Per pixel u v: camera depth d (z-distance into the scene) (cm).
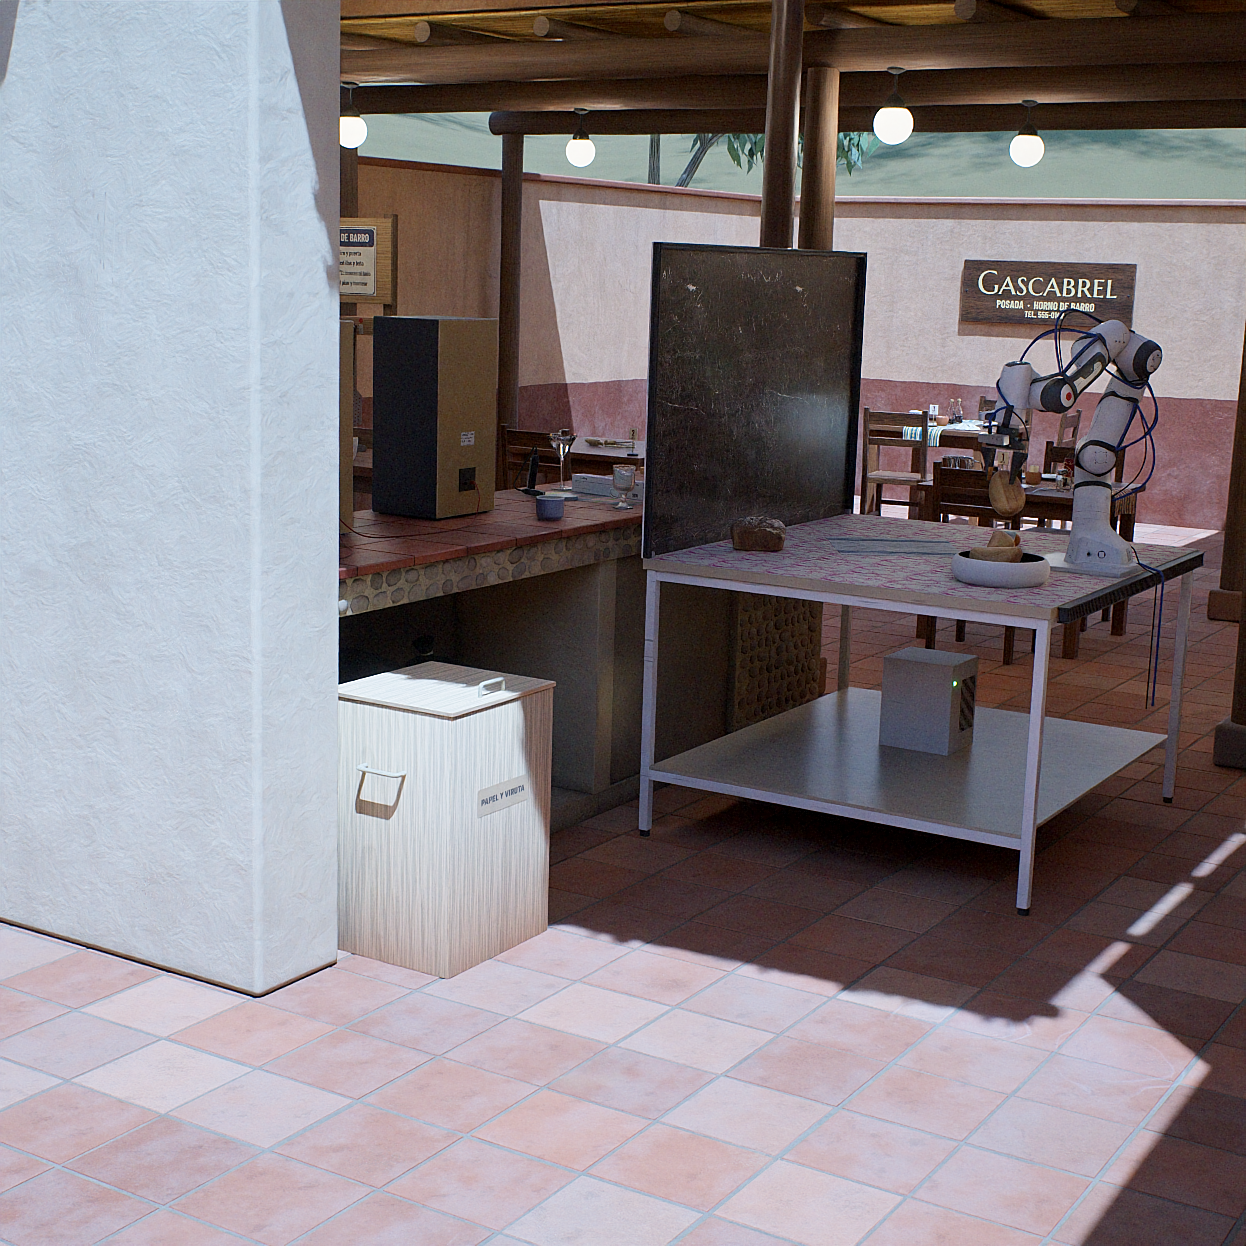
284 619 443.6
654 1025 445.2
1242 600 691.3
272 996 455.5
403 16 847.5
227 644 441.5
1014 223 1408.5
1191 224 1341.6
